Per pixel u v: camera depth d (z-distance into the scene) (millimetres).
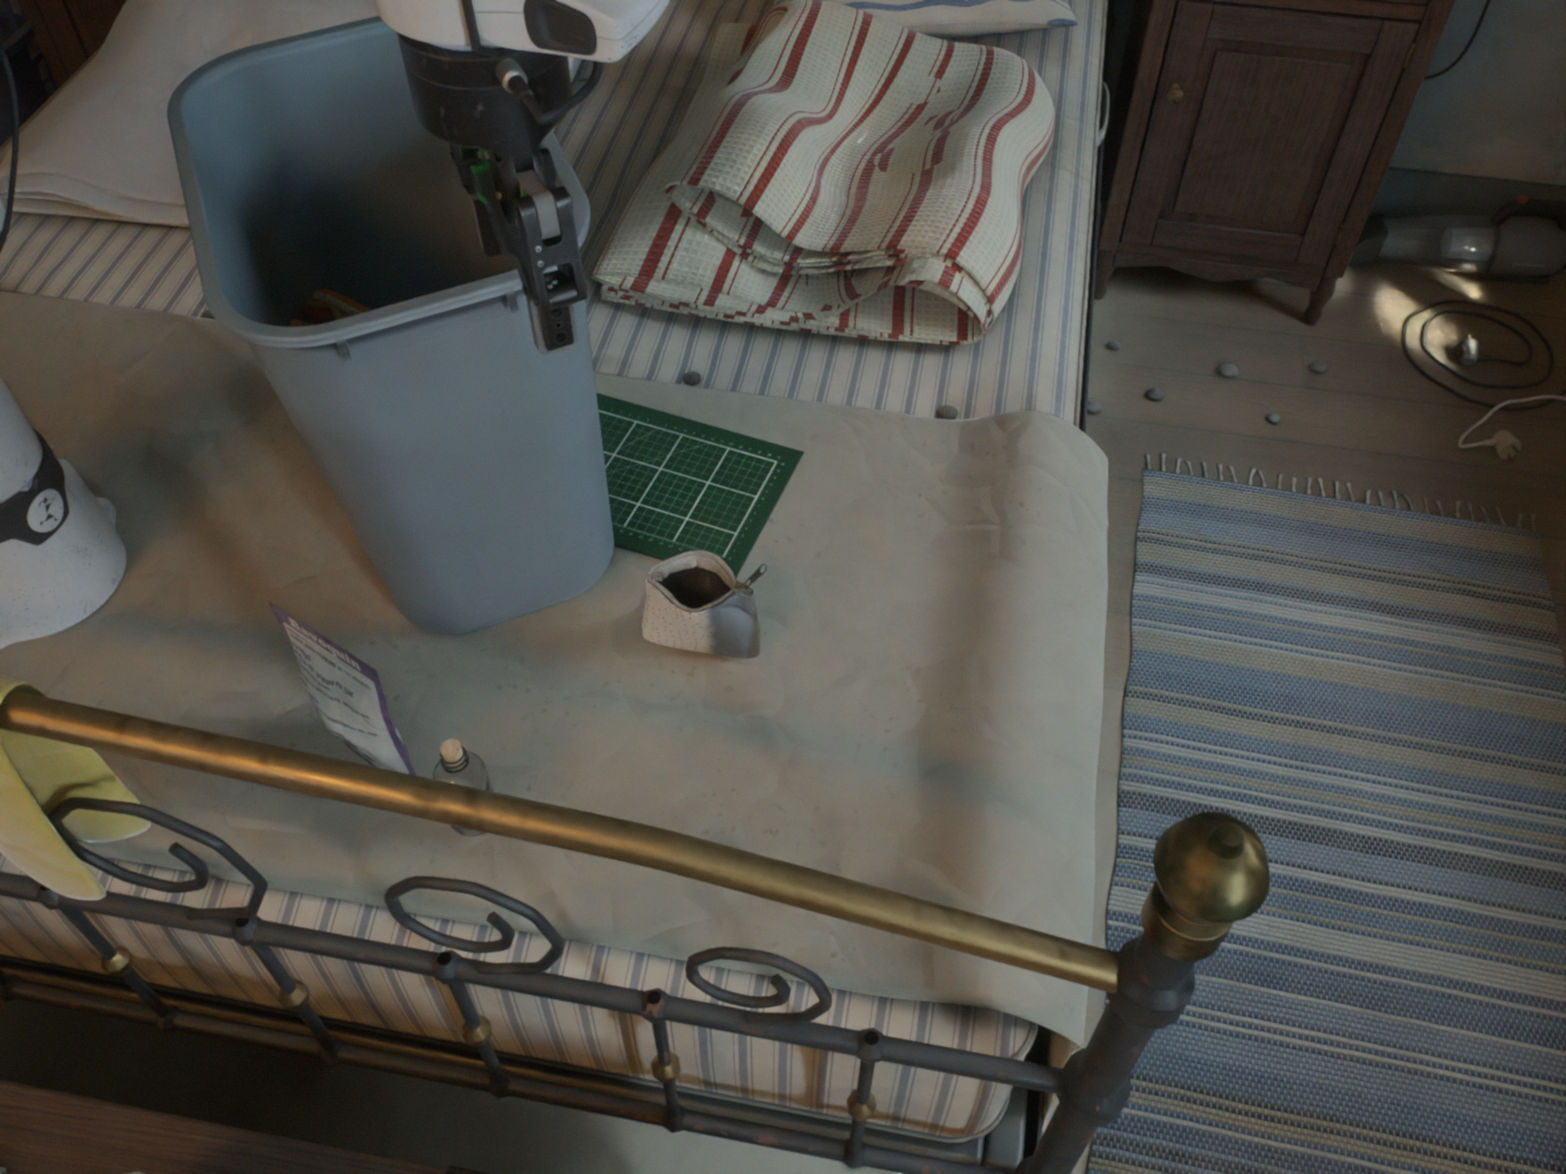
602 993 848
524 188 624
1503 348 2291
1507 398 2212
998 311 1413
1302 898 1633
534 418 983
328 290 1157
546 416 987
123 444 1311
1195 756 1761
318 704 1024
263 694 1124
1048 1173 918
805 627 1173
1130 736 1781
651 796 1064
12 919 1067
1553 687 1836
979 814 1033
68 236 1525
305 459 1299
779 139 1417
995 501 1247
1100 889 1644
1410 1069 1501
